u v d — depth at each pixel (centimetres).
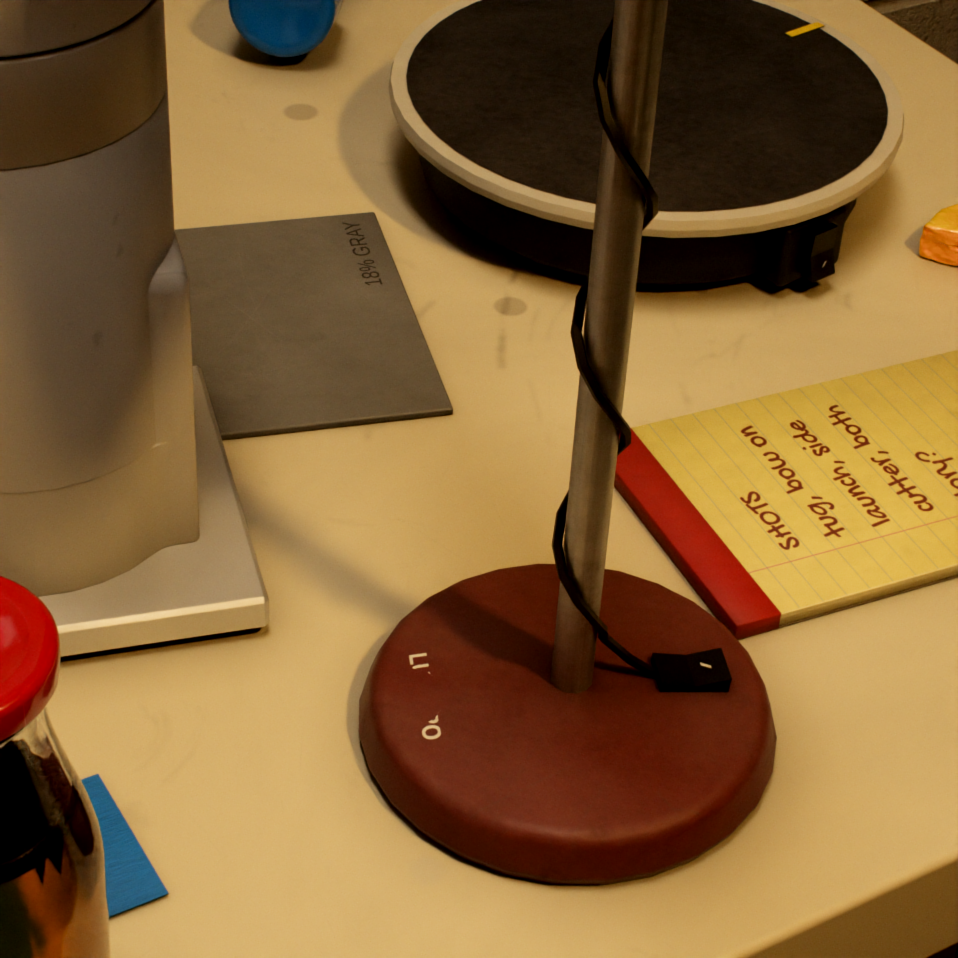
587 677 59.0
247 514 67.7
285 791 58.4
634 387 74.2
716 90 82.8
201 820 57.4
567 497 56.2
